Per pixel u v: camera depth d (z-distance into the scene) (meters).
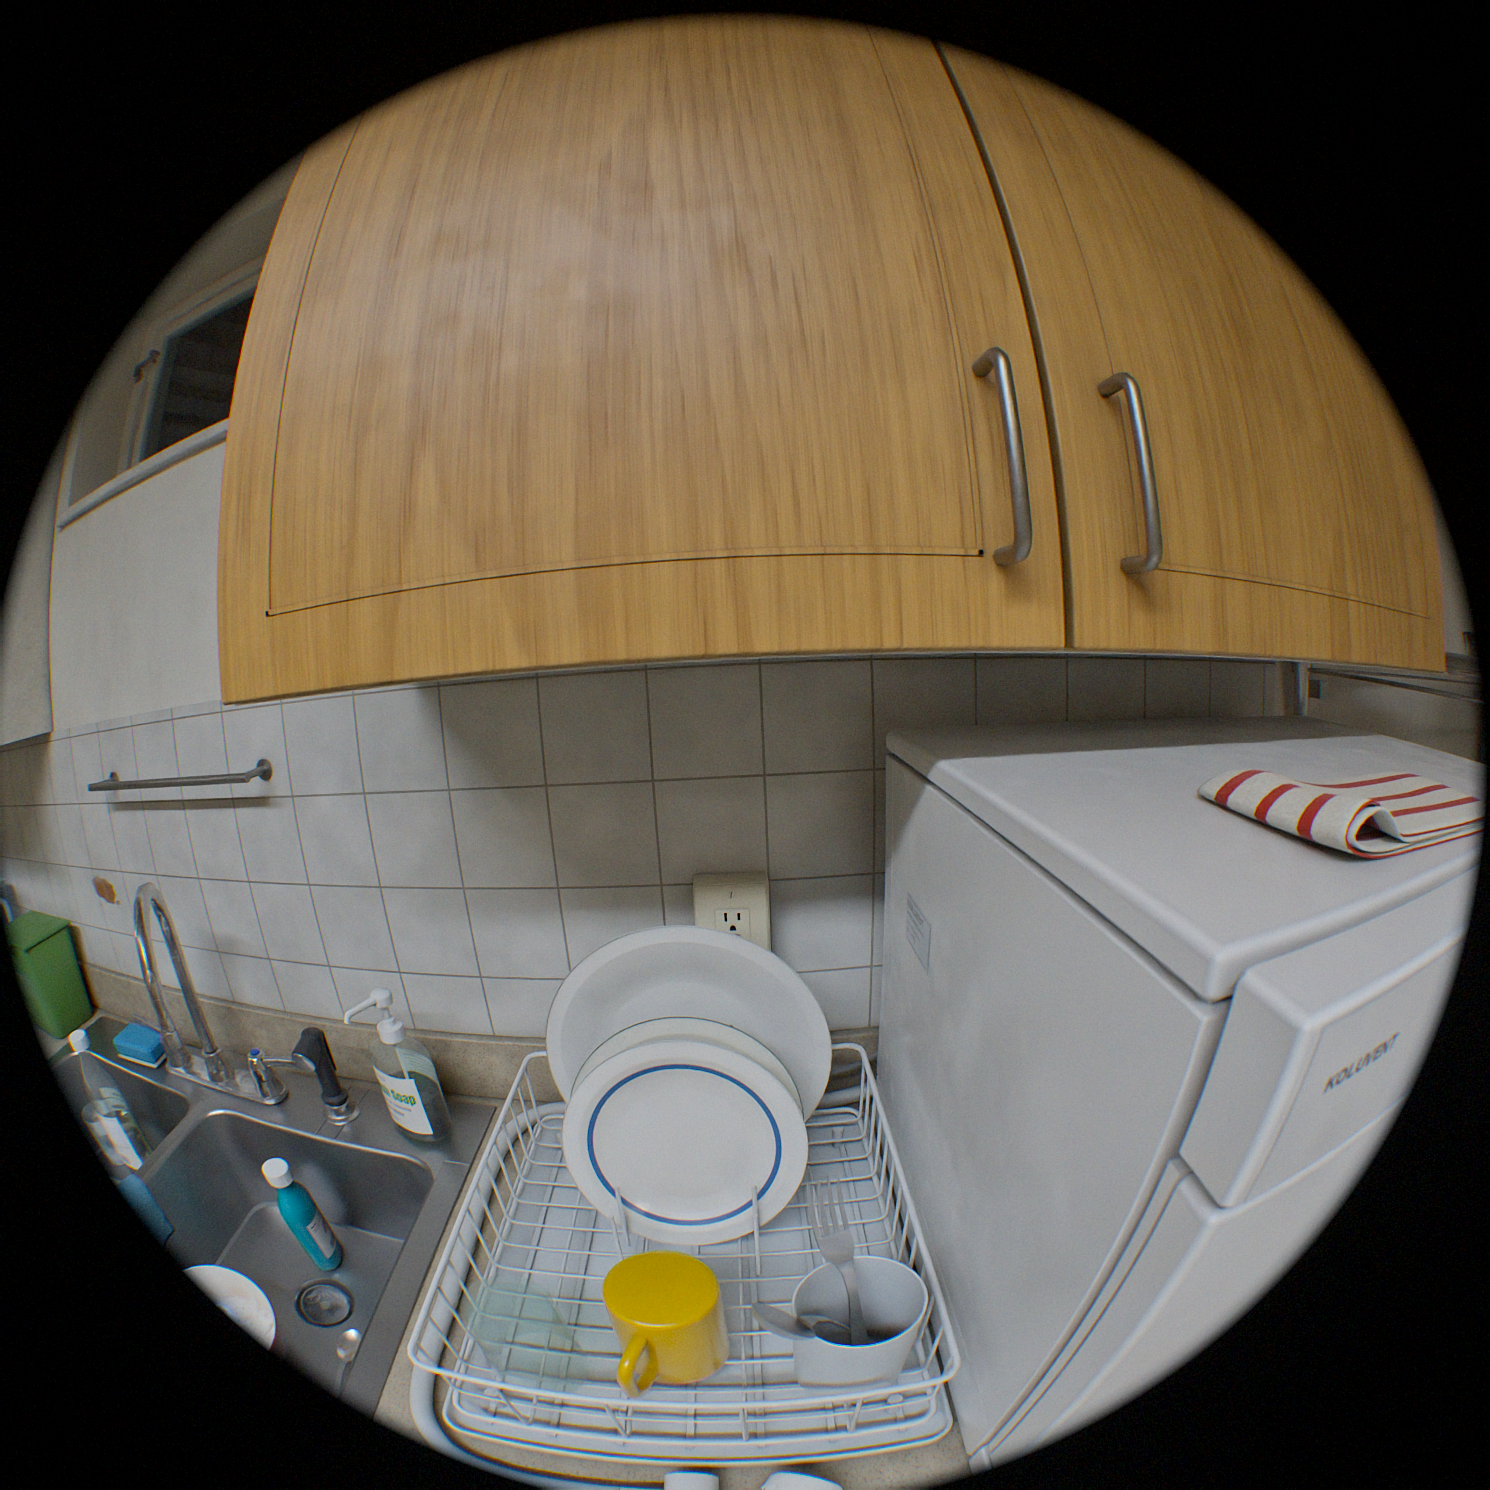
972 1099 0.365
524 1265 0.470
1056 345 0.315
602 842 0.696
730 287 0.310
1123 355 0.315
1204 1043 0.157
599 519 0.333
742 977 0.588
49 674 0.645
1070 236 0.297
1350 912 0.155
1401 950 0.119
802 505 0.334
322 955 0.719
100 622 0.638
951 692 0.674
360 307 0.301
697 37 0.257
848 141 0.285
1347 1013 0.110
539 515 0.332
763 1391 0.317
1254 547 0.337
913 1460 0.245
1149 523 0.302
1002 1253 0.281
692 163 0.290
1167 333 0.310
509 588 0.339
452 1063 0.732
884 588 0.342
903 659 0.668
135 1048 0.621
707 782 0.687
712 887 0.671
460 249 0.297
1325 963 0.131
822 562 0.339
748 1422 0.303
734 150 0.288
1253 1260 0.135
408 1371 0.312
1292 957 0.140
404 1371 0.310
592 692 0.669
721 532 0.336
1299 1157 0.119
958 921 0.408
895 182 0.293
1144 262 0.298
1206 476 0.329
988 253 0.303
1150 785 0.342
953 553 0.338
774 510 0.334
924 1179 0.455
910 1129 0.511
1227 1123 0.134
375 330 0.306
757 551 0.337
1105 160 0.278
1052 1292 0.212
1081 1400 0.154
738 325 0.314
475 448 0.324
